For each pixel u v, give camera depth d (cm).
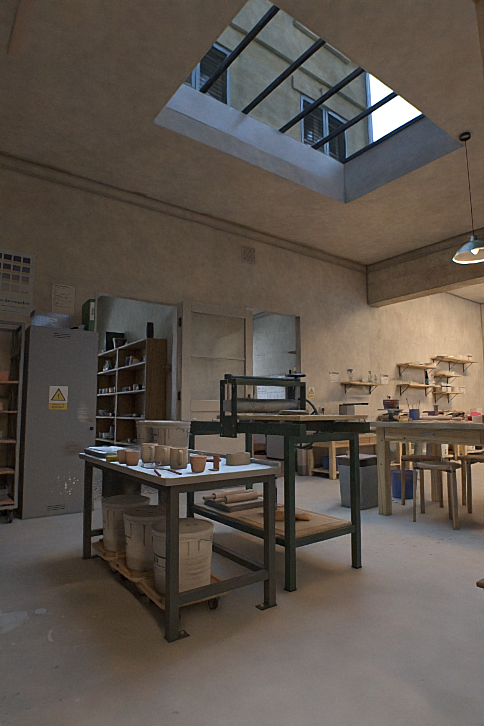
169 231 483.4
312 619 174.7
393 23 252.8
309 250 619.1
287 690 128.7
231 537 293.0
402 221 531.3
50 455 353.7
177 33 261.1
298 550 264.4
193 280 496.8
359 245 610.5
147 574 197.0
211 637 160.7
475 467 638.7
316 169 462.5
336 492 455.2
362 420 614.3
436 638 157.4
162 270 473.8
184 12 246.4
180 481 163.8
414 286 622.3
